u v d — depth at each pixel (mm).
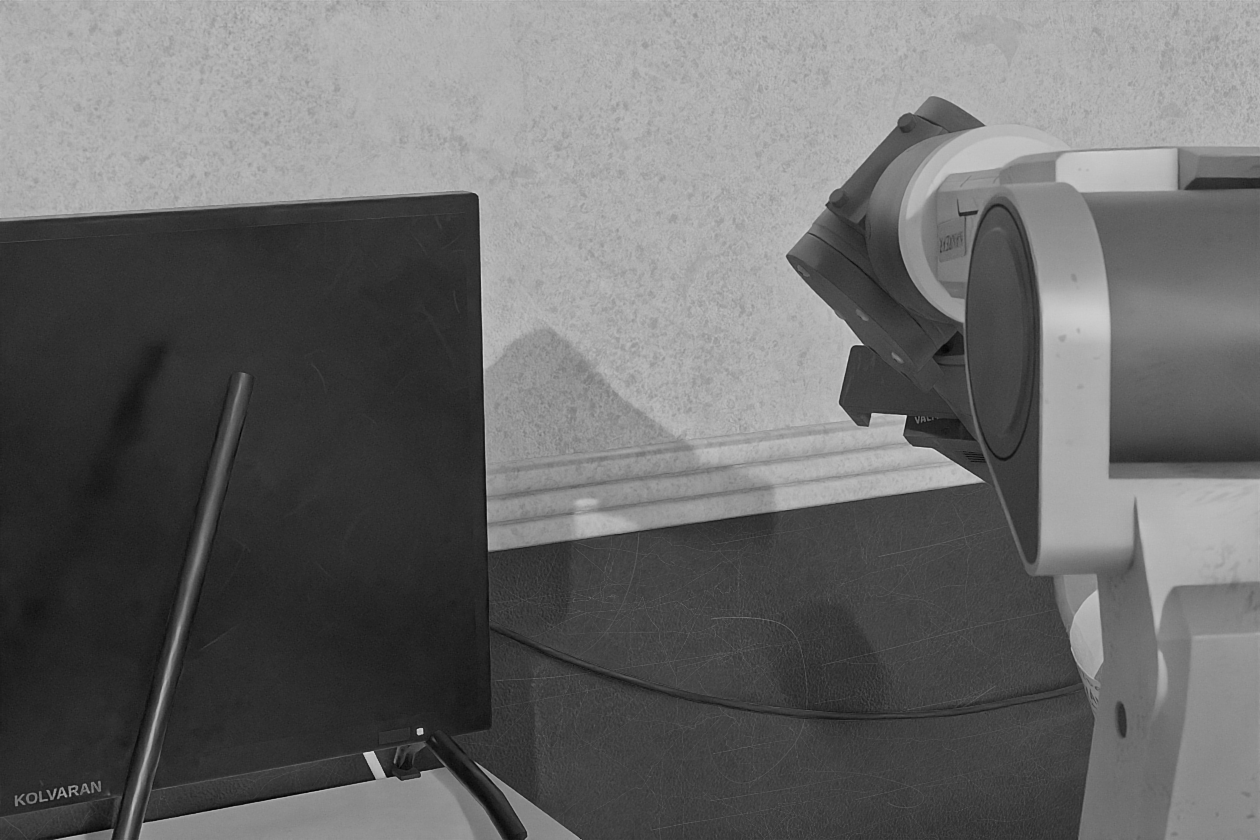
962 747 1659
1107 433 438
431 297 1269
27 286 1159
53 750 1208
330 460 1256
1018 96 1584
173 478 1214
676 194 1465
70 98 1268
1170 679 430
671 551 1510
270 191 1334
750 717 1563
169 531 1218
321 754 1285
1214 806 440
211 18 1299
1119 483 440
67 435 1183
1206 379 442
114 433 1195
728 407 1512
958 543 1625
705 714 1545
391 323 1260
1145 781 441
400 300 1260
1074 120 1611
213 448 1133
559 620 1477
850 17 1506
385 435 1270
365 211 1242
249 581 1245
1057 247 439
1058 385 436
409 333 1266
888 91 1531
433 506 1292
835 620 1584
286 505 1248
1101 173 482
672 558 1511
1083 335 435
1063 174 482
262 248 1217
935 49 1543
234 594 1242
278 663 1262
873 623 1601
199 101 1304
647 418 1483
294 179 1340
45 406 1174
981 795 1676
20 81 1253
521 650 1467
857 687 1603
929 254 618
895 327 690
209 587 1235
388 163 1366
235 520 1235
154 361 1198
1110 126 1627
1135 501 440
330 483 1259
